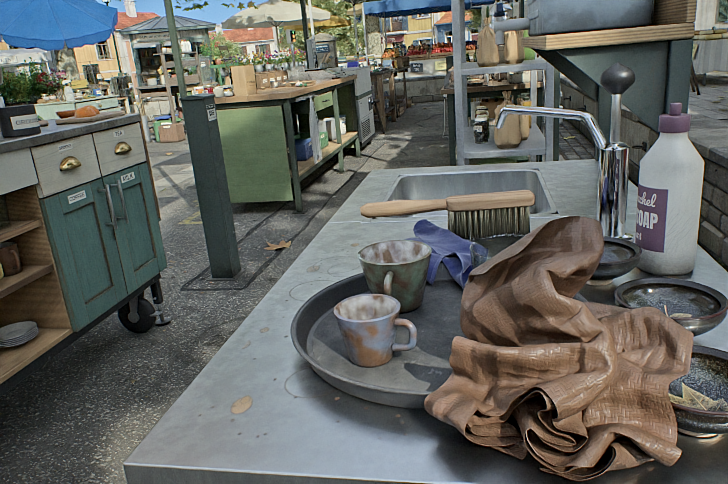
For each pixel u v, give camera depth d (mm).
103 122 2167
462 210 866
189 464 440
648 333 455
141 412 1976
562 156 5535
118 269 2255
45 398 2116
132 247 2361
